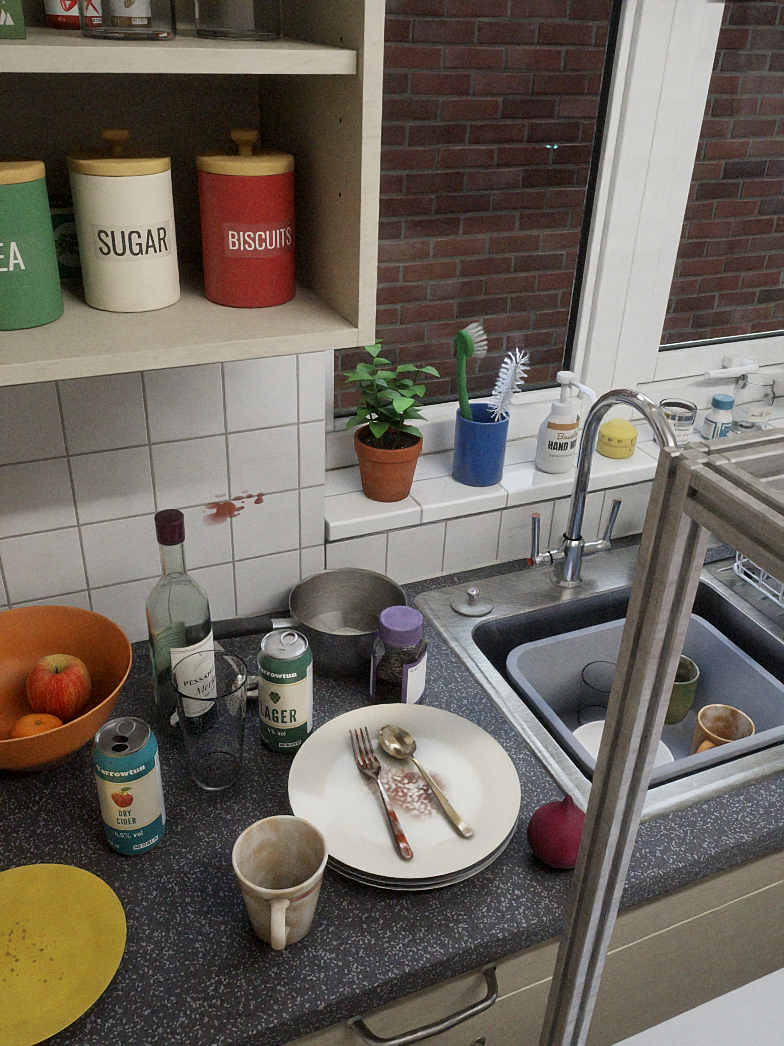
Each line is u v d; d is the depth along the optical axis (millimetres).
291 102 934
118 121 980
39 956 881
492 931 932
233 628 1200
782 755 1162
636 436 1561
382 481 1379
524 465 1534
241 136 863
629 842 719
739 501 512
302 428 1260
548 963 1072
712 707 1352
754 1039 965
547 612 1435
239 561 1322
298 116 922
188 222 1059
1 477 1123
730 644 1412
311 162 911
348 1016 883
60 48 680
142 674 1253
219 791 1078
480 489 1454
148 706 1198
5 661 1176
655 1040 960
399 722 1144
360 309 866
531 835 990
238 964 890
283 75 941
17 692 1176
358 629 1350
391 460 1351
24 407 1094
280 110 968
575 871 758
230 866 988
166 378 1148
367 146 795
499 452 1439
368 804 1035
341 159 839
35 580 1206
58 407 1110
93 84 954
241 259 888
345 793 1048
